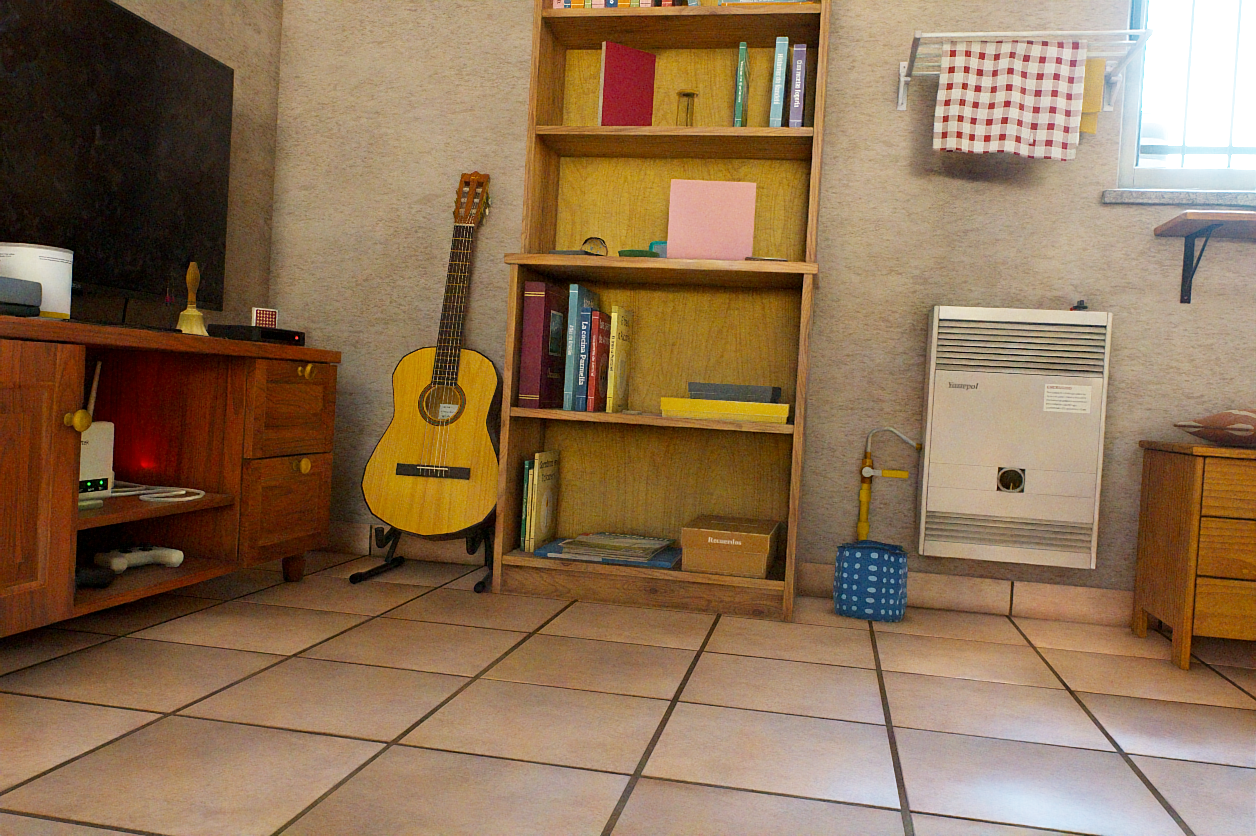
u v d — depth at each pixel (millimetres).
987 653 2091
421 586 2437
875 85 2553
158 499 1922
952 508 2382
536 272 2545
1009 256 2495
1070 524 2335
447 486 2485
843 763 1404
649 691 1689
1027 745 1525
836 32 2570
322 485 2392
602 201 2671
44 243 1812
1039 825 1230
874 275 2558
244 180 2731
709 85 2613
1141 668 2040
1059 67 2203
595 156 2663
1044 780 1383
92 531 2157
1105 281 2454
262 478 2134
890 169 2548
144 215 2068
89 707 1454
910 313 2542
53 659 1681
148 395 2127
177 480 2117
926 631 2265
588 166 2677
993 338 2365
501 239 2746
